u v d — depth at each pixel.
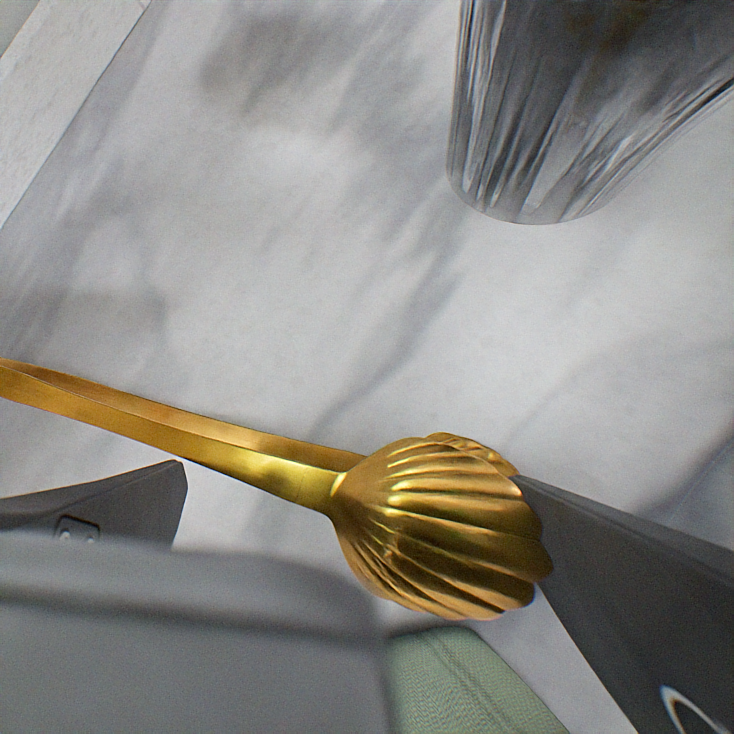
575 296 0.163
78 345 0.210
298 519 0.171
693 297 0.154
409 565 0.109
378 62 0.202
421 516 0.110
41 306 0.220
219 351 0.192
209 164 0.213
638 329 0.156
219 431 0.182
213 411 0.188
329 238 0.191
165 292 0.205
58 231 0.227
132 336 0.204
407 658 0.146
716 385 0.148
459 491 0.109
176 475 0.138
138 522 0.113
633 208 0.164
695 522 0.144
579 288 0.163
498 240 0.173
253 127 0.211
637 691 0.095
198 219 0.208
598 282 0.162
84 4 0.215
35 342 0.217
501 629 0.149
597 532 0.089
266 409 0.182
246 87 0.216
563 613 0.108
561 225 0.169
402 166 0.189
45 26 0.205
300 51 0.213
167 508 0.130
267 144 0.207
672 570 0.076
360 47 0.206
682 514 0.144
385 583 0.111
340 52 0.208
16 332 0.221
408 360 0.173
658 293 0.156
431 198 0.183
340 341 0.181
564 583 0.104
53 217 0.229
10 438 0.209
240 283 0.196
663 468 0.147
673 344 0.152
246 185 0.206
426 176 0.186
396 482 0.114
